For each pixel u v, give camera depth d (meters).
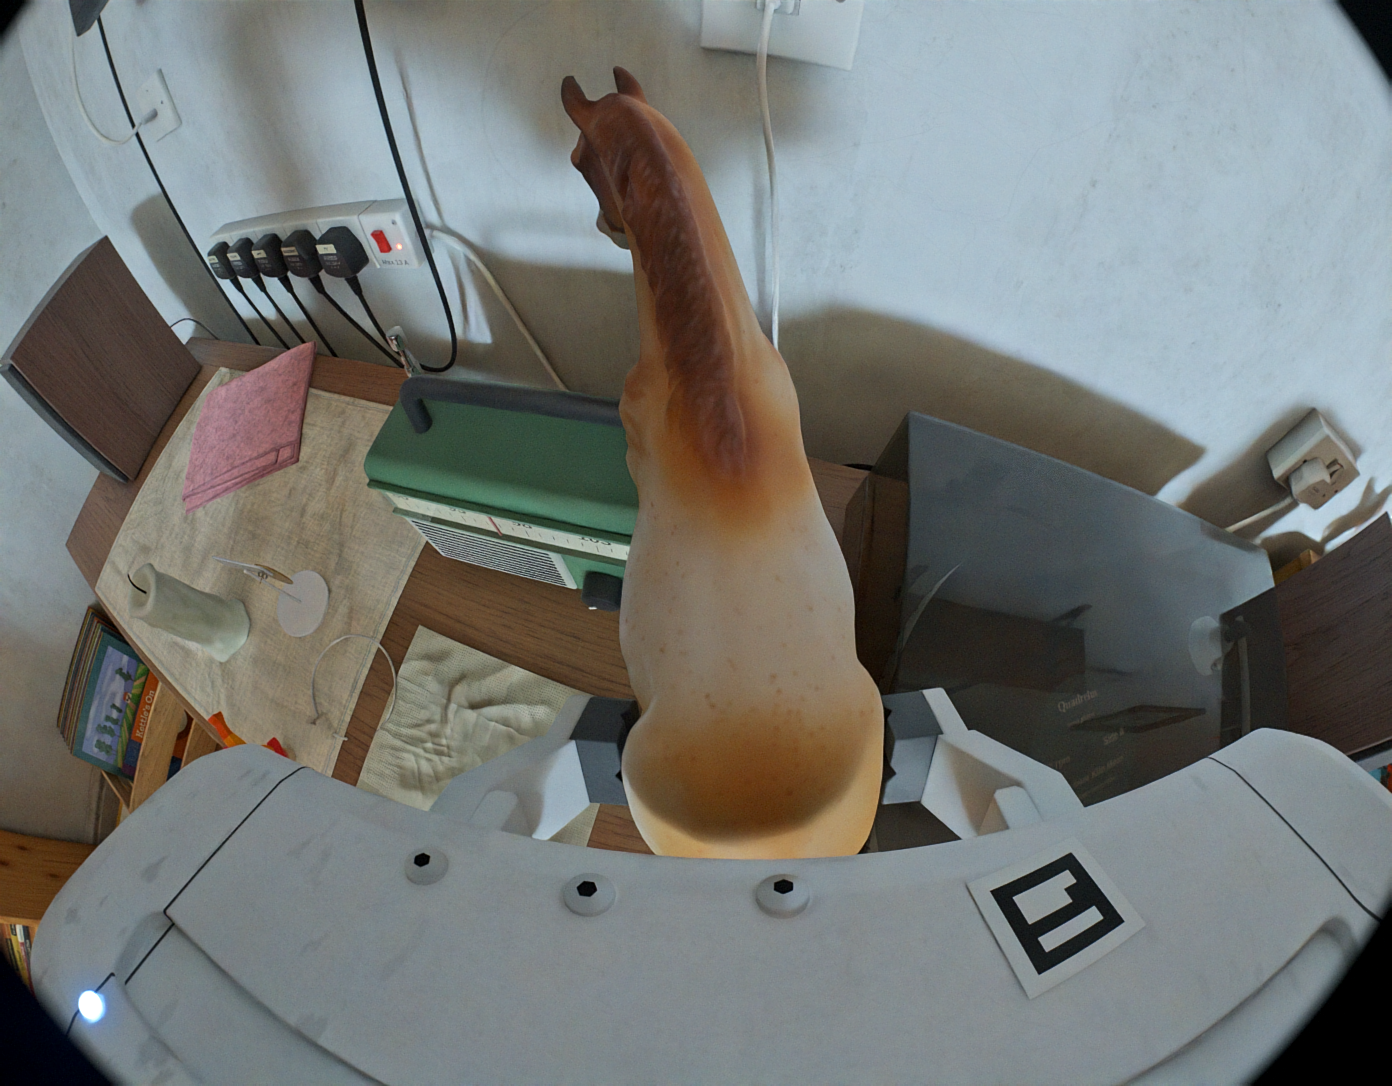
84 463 0.475
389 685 0.298
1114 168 0.166
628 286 0.375
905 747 0.073
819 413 0.445
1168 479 0.340
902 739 0.073
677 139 0.075
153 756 0.474
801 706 0.070
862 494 0.316
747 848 0.066
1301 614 0.185
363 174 0.308
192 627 0.241
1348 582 0.129
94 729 0.396
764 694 0.071
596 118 0.078
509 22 0.194
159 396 0.395
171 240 0.394
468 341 0.485
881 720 0.075
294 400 0.419
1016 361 0.318
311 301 0.476
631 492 0.229
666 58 0.208
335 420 0.415
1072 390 0.316
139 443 0.371
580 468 0.235
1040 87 0.152
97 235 0.362
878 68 0.183
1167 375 0.257
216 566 0.329
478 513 0.233
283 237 0.346
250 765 0.051
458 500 0.234
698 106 0.233
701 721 0.070
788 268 0.322
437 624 0.324
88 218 0.321
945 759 0.070
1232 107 0.082
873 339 0.353
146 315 0.340
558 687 0.307
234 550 0.338
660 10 0.182
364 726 0.281
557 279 0.384
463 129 0.267
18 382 0.158
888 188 0.246
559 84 0.232
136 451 0.367
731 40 0.186
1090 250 0.218
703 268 0.074
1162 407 0.283
